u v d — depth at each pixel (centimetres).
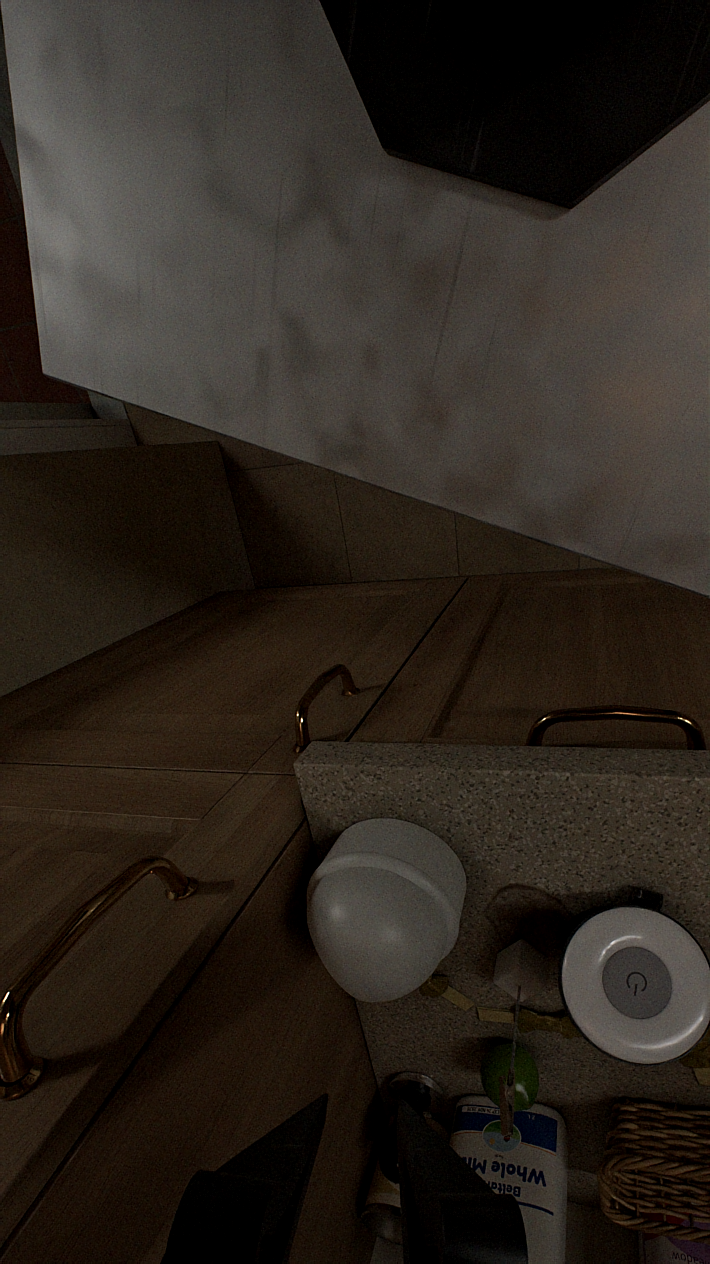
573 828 39.4
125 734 59.8
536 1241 48.3
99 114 26.3
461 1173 15.5
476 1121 57.6
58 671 83.1
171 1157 31.2
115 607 94.7
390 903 36.8
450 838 42.6
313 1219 49.6
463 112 22.8
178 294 29.3
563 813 38.9
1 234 109.0
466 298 26.5
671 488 28.5
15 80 26.4
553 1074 55.3
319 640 81.8
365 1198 62.8
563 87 21.7
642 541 30.0
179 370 31.2
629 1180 56.1
